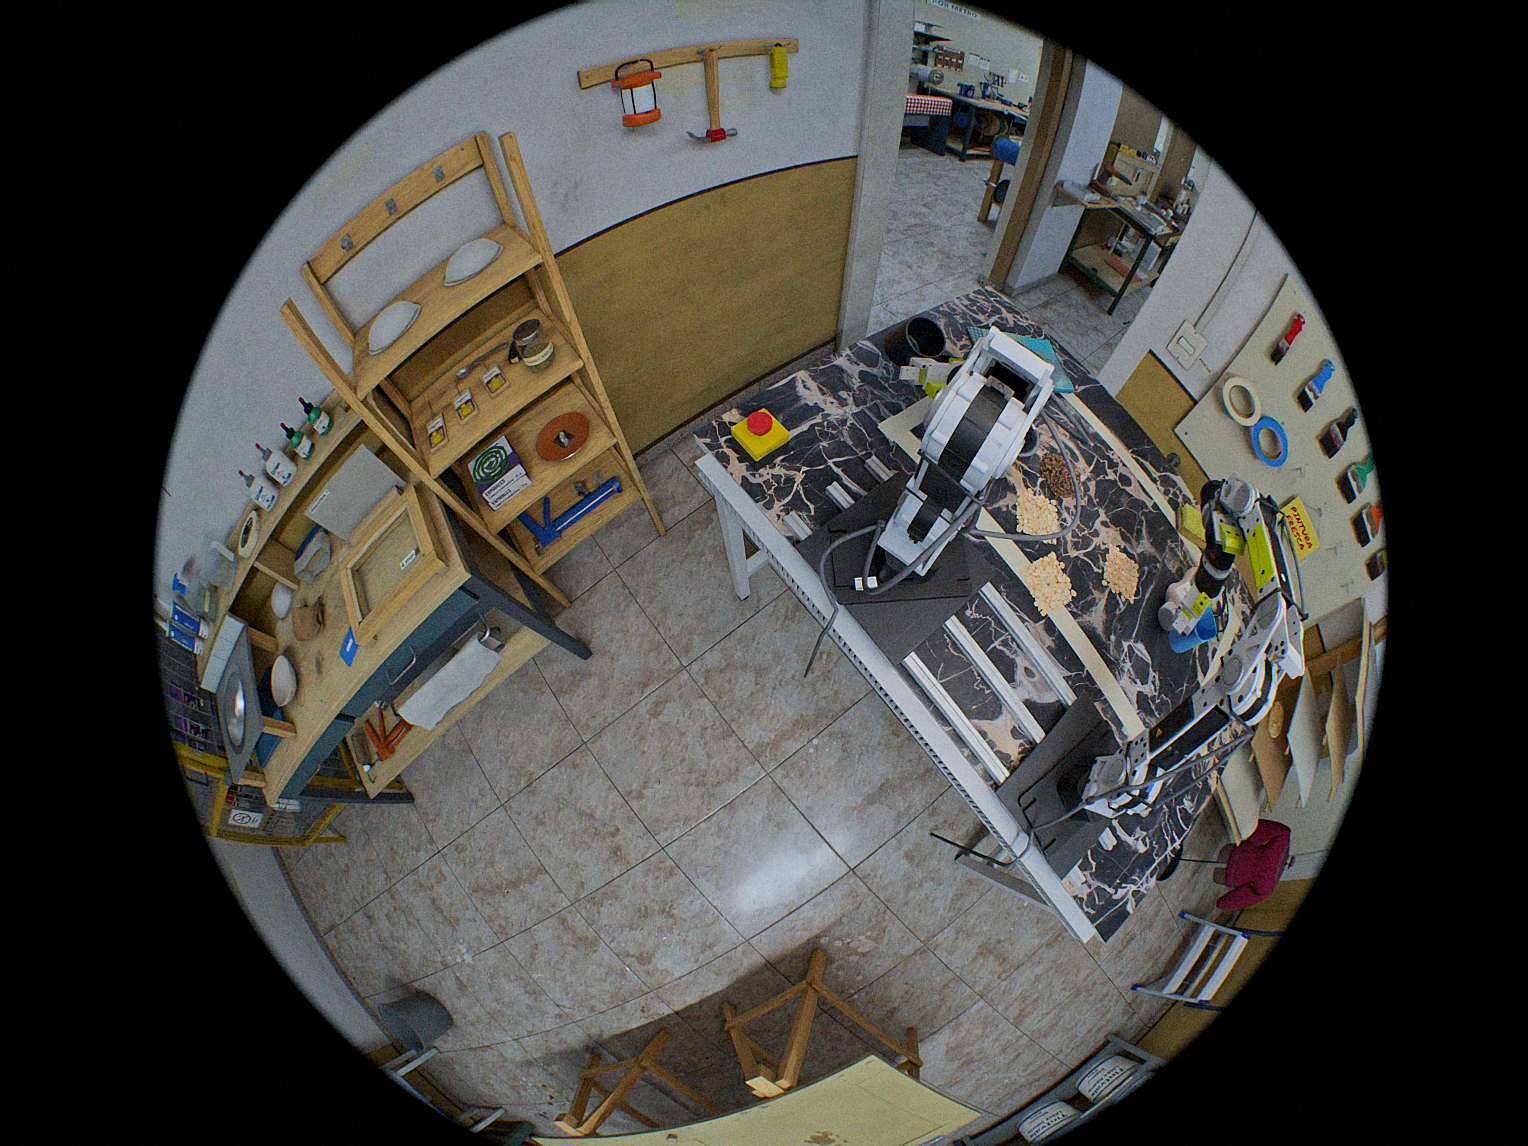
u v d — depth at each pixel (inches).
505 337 37.33
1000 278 84.64
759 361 70.87
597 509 57.58
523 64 12.26
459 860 54.68
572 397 48.81
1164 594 29.87
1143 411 37.71
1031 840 23.51
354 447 33.16
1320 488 17.78
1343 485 13.61
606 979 50.01
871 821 58.22
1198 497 36.39
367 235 17.32
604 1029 46.49
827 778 60.10
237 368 13.66
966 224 100.26
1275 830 26.91
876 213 52.66
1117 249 92.25
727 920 53.98
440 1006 42.60
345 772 45.47
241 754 20.42
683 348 58.33
